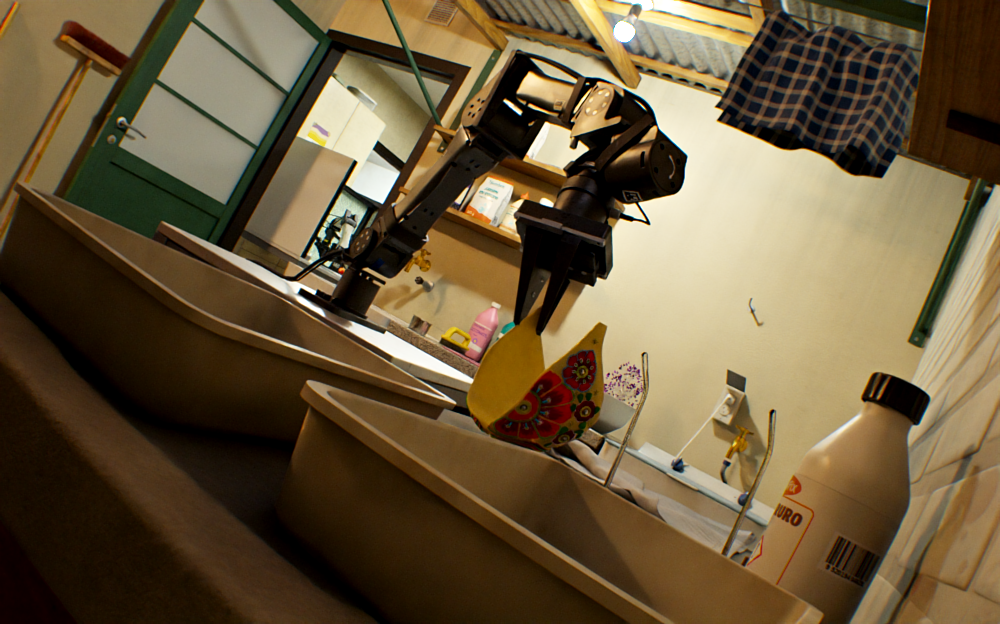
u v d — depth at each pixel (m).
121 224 3.467
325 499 0.211
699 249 2.891
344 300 1.126
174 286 0.406
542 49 3.459
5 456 0.219
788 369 2.631
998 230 1.012
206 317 0.243
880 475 0.371
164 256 0.394
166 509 0.192
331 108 5.587
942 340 1.378
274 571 0.192
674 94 3.114
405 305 3.381
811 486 0.387
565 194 0.788
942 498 0.393
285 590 0.185
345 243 4.617
